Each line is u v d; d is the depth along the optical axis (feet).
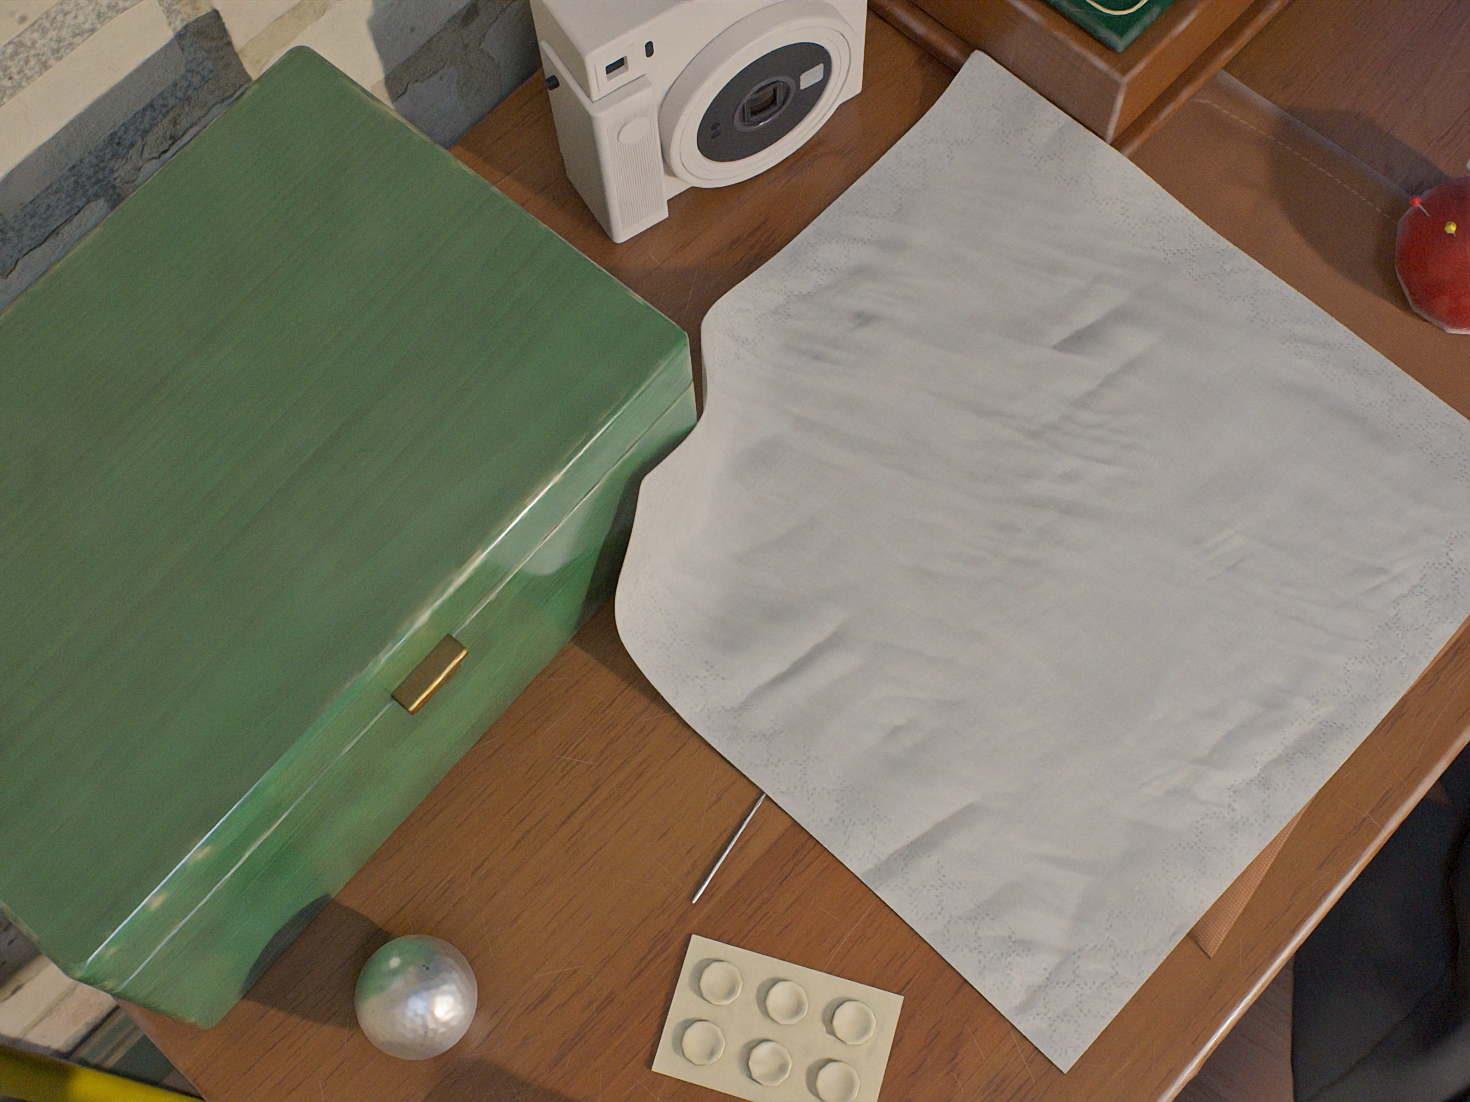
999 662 2.295
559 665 2.311
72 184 2.237
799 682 2.292
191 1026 2.118
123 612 1.892
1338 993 3.052
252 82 2.348
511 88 2.824
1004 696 2.279
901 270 2.497
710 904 2.198
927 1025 2.142
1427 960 3.068
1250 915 2.181
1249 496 2.369
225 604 1.893
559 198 2.557
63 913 1.781
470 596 1.945
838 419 2.420
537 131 2.598
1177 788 2.233
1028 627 2.311
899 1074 2.123
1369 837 2.212
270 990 2.172
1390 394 2.418
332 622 1.883
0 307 2.275
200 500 1.935
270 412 1.971
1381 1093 2.990
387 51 2.522
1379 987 3.054
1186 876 2.194
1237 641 2.299
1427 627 2.301
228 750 1.836
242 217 2.059
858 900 2.197
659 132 2.376
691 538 2.340
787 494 2.383
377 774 2.057
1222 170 2.551
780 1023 2.137
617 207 2.444
